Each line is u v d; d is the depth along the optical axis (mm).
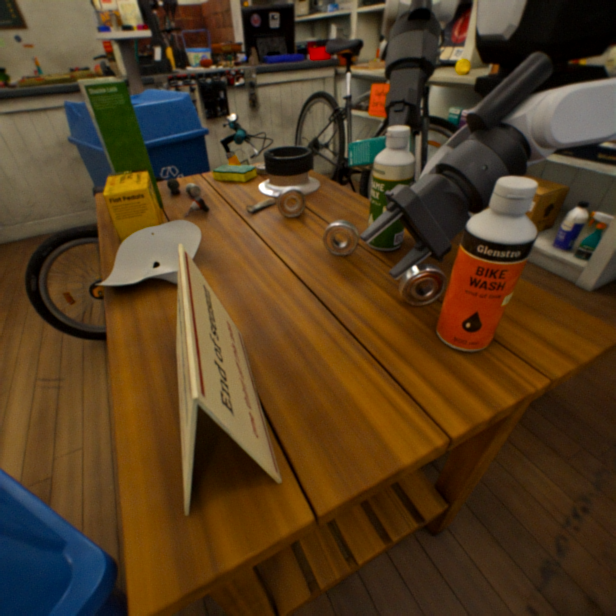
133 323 486
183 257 336
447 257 582
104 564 276
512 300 483
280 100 2698
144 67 2201
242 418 273
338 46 2058
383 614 767
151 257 606
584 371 1266
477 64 2134
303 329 458
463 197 431
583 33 553
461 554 847
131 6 1866
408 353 414
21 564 236
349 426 341
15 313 1736
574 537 862
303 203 730
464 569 823
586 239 1630
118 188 588
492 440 577
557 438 1069
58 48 4609
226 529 275
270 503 288
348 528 728
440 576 815
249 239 673
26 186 2284
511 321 449
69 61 4726
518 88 401
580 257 1673
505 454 1038
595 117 388
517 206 307
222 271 584
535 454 1033
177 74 2283
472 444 625
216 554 262
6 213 2317
